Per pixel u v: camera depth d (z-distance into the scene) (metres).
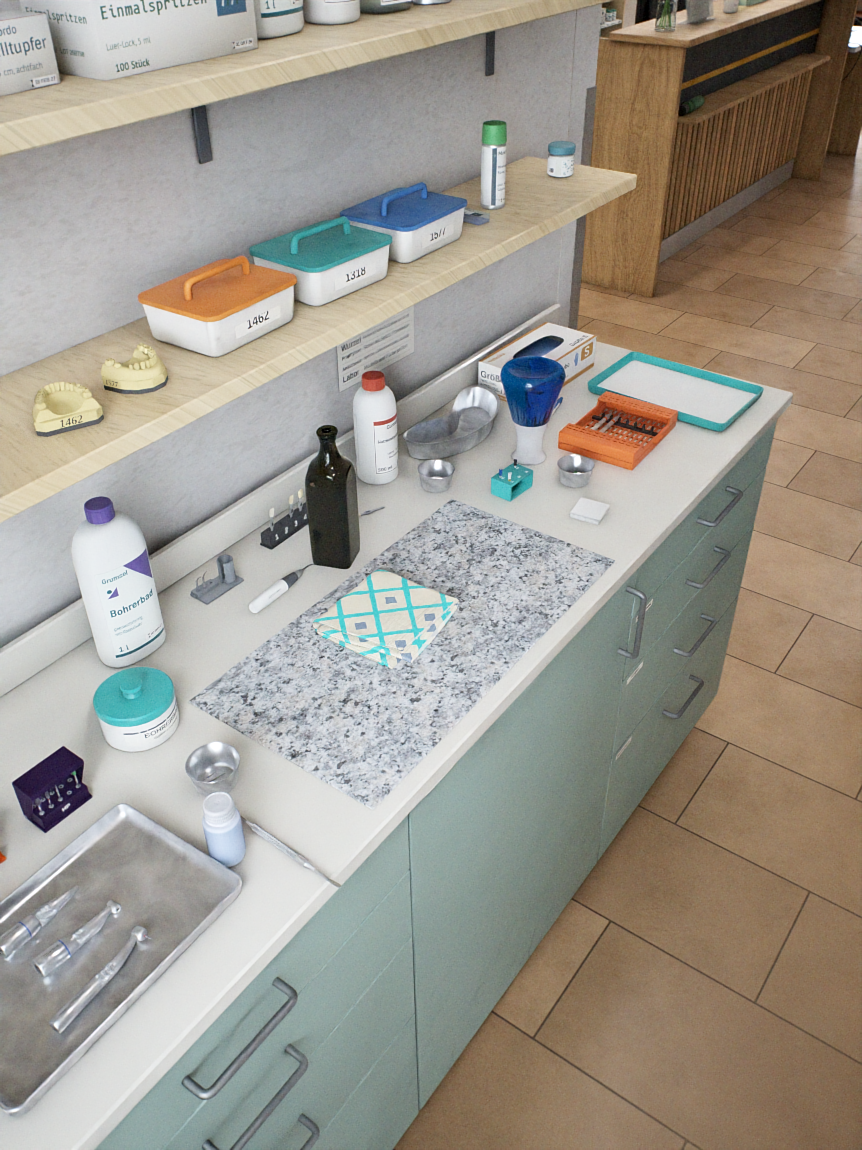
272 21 1.118
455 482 1.673
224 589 1.438
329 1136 1.337
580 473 1.629
